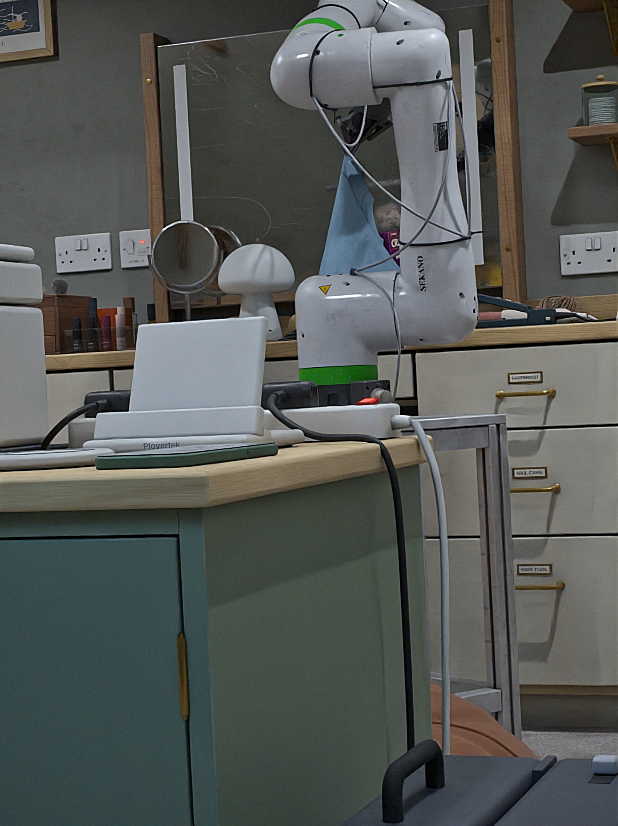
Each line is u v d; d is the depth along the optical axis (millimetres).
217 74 3925
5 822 1180
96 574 1150
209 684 1124
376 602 1441
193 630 1127
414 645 1534
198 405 1423
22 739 1174
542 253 3746
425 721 1555
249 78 3898
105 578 1148
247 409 1374
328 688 1326
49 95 4152
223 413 1382
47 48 4129
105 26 4094
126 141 4084
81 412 1556
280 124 3876
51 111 4151
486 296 3342
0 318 1538
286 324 3936
